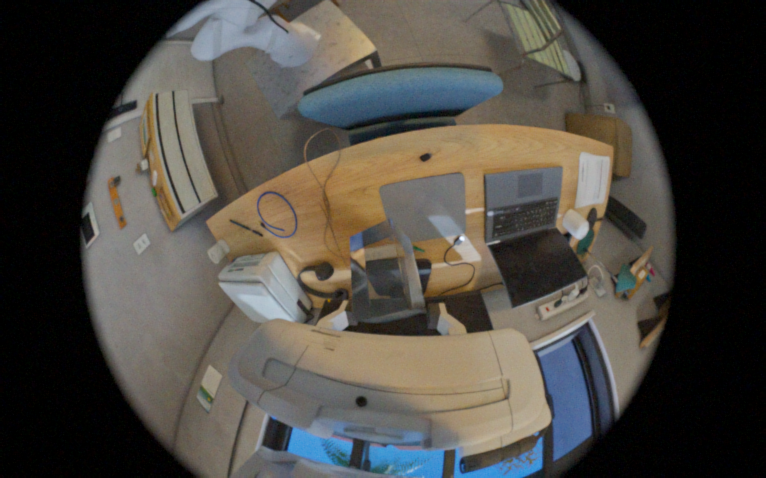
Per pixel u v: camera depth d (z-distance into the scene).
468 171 0.381
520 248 0.410
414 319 0.453
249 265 0.611
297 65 0.326
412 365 0.078
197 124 0.609
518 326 0.455
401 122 0.551
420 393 0.062
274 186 0.457
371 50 0.304
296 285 0.685
